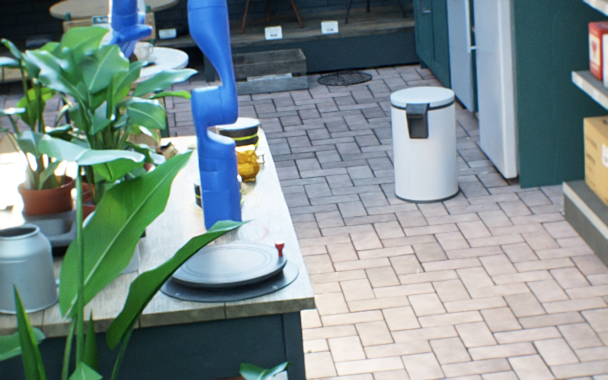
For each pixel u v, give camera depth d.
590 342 4.931
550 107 6.453
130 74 3.780
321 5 9.528
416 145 6.384
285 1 9.500
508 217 6.206
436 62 8.225
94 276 2.805
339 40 8.869
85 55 3.672
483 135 6.936
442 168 6.423
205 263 3.369
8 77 7.235
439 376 4.771
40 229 3.696
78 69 3.630
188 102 8.519
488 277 5.567
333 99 8.344
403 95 6.421
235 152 3.681
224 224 2.605
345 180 6.857
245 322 3.258
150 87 3.878
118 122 3.599
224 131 4.357
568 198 6.022
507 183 6.636
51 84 3.540
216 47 3.630
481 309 5.280
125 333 2.708
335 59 8.898
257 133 4.387
